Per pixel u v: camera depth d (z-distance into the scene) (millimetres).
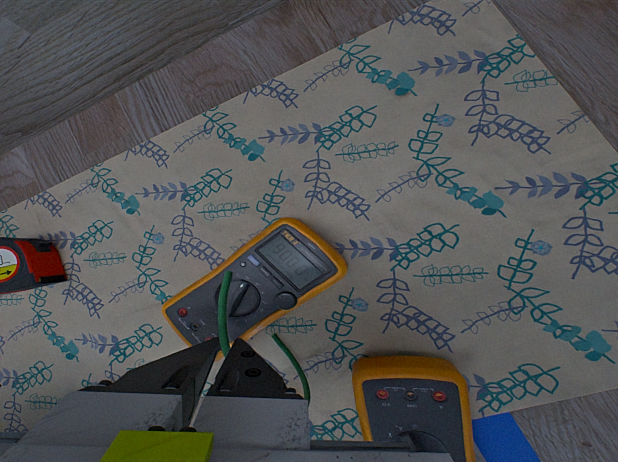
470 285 221
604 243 204
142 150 293
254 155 266
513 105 222
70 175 313
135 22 240
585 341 203
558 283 209
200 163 278
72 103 299
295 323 249
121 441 76
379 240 237
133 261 288
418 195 233
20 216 324
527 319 212
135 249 289
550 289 210
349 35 254
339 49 254
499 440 212
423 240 230
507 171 220
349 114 249
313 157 254
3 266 272
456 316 222
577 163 210
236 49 277
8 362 316
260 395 108
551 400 206
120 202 295
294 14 266
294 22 266
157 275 281
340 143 249
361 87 248
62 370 300
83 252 302
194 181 278
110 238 296
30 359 310
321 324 244
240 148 270
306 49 262
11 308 319
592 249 206
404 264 232
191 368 125
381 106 244
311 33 262
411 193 234
